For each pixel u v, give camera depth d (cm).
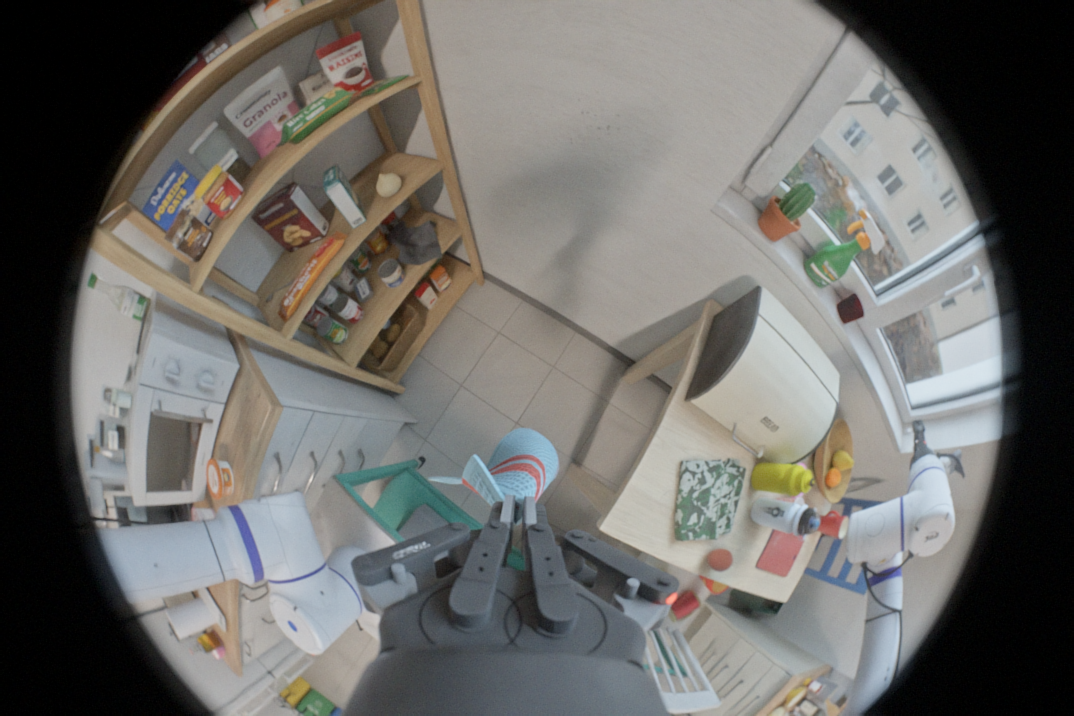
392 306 84.7
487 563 7.8
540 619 5.4
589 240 72.3
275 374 44.3
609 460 121.6
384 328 117.1
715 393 45.6
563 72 27.4
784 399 38.7
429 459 118.9
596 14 12.8
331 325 71.8
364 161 60.5
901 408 28.9
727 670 48.5
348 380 91.8
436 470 117.9
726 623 74.5
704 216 42.5
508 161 57.8
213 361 26.2
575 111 35.7
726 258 47.5
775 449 44.8
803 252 37.3
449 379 127.4
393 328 113.6
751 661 42.8
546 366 130.3
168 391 15.2
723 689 39.8
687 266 58.1
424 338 118.9
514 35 20.8
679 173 37.4
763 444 46.3
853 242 21.2
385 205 56.0
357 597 36.5
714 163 30.6
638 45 16.5
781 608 73.5
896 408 30.6
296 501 34.2
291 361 58.6
